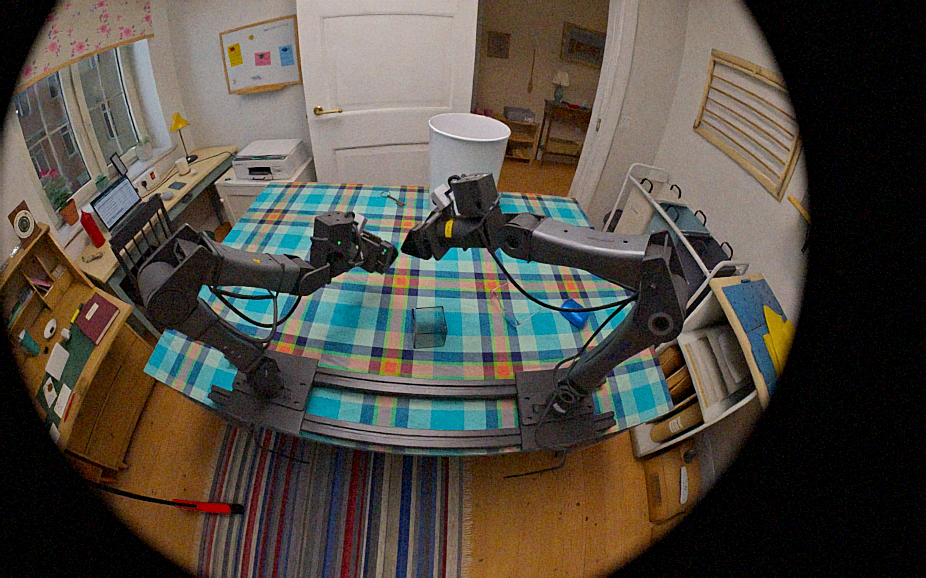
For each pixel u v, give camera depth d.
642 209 1.285
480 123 1.040
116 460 0.534
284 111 1.659
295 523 0.666
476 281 0.846
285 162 1.505
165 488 0.607
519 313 0.744
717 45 0.658
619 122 1.415
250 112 1.671
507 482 0.830
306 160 1.778
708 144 0.947
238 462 0.853
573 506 0.655
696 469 0.440
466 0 1.103
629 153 1.525
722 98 0.755
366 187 1.283
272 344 0.664
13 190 0.391
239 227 1.055
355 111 1.413
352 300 0.793
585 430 0.419
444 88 1.404
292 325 0.716
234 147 1.784
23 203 0.409
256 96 1.598
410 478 0.885
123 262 0.852
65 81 0.672
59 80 0.632
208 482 0.725
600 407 0.487
